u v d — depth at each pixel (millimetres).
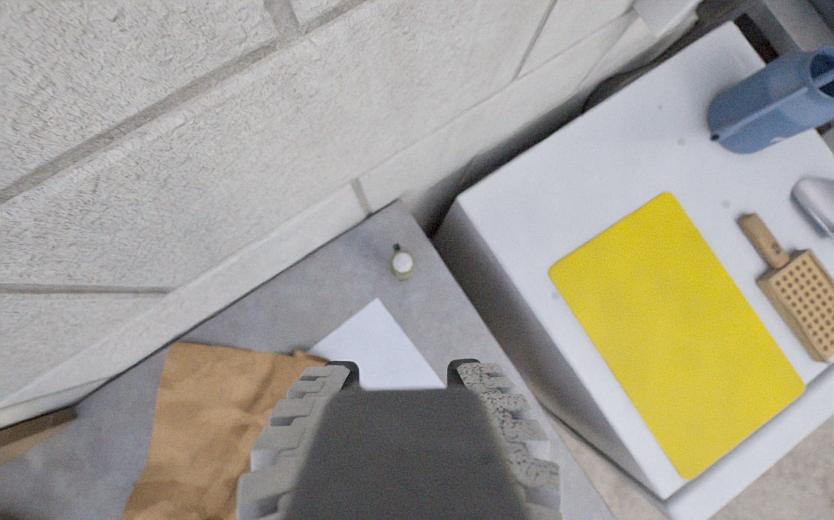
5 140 122
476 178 787
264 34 146
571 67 451
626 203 530
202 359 450
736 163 548
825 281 522
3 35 98
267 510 74
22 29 99
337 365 135
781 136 487
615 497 1306
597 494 474
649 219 527
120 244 216
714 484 498
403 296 487
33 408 387
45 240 175
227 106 169
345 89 213
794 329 518
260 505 73
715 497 496
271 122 199
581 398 553
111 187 170
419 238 497
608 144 539
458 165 562
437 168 501
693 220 534
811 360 521
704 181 541
